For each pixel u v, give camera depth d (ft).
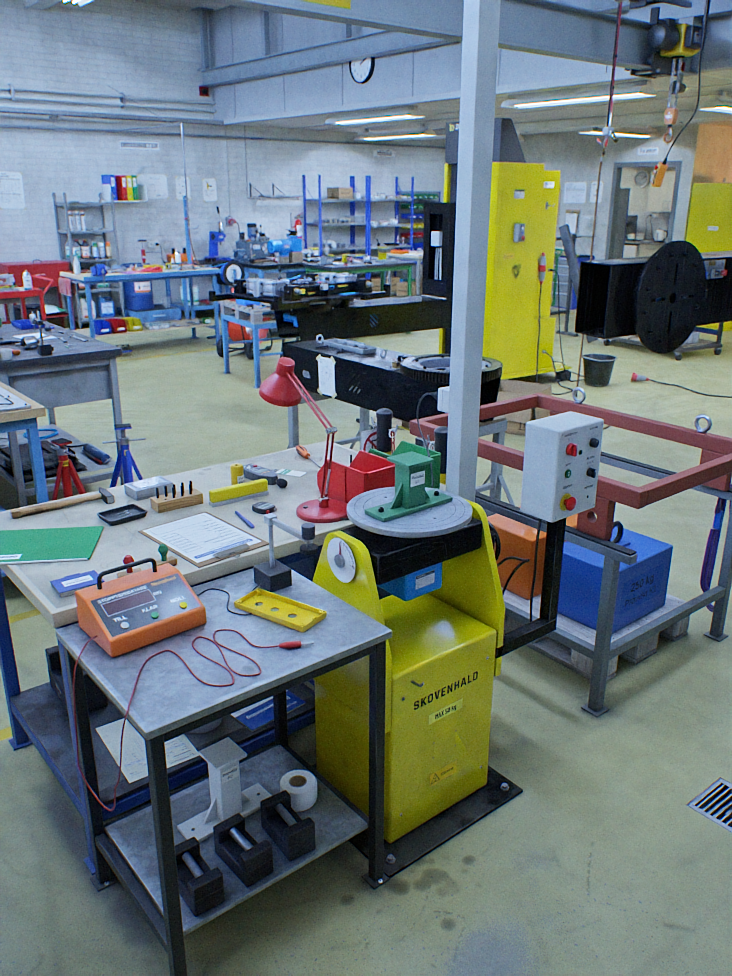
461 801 8.061
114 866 6.610
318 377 15.962
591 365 25.212
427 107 30.077
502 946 6.560
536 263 24.453
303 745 8.924
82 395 15.088
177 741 7.968
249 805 7.149
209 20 36.463
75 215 34.066
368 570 6.728
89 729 6.600
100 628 5.959
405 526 6.850
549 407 12.385
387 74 28.588
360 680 7.130
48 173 34.075
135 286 36.278
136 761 7.686
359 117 31.393
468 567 7.813
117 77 34.775
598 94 23.359
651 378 26.647
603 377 25.281
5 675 8.563
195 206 38.506
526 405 12.378
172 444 19.460
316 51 30.447
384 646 6.374
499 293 23.971
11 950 6.502
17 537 7.605
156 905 6.229
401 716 7.104
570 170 42.264
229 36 35.527
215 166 38.599
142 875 6.463
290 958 6.447
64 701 8.409
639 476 17.440
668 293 14.343
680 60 18.693
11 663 8.569
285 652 6.022
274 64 32.597
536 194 23.682
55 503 8.297
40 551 7.314
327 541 7.064
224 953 6.486
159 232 37.746
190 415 21.974
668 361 29.347
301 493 8.811
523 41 16.430
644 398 24.052
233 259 39.463
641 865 7.357
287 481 9.172
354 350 15.724
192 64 36.631
